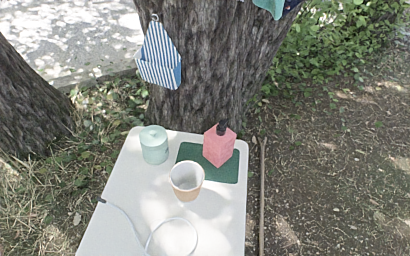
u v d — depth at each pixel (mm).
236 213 820
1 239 1256
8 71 1337
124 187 852
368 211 1598
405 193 1687
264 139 1915
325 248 1437
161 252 731
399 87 2429
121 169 895
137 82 2203
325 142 1936
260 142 1864
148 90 2128
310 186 1684
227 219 806
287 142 1911
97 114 1823
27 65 1536
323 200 1626
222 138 843
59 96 1804
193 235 767
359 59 2705
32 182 1448
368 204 1629
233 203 842
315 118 2091
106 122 1861
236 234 778
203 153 934
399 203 1648
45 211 1397
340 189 1685
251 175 1670
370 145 1944
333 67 2375
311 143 1920
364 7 2260
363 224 1541
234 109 1548
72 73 2143
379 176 1771
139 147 960
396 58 2766
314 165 1794
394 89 2413
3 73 1310
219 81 1258
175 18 999
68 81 2075
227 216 812
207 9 954
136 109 1884
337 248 1441
